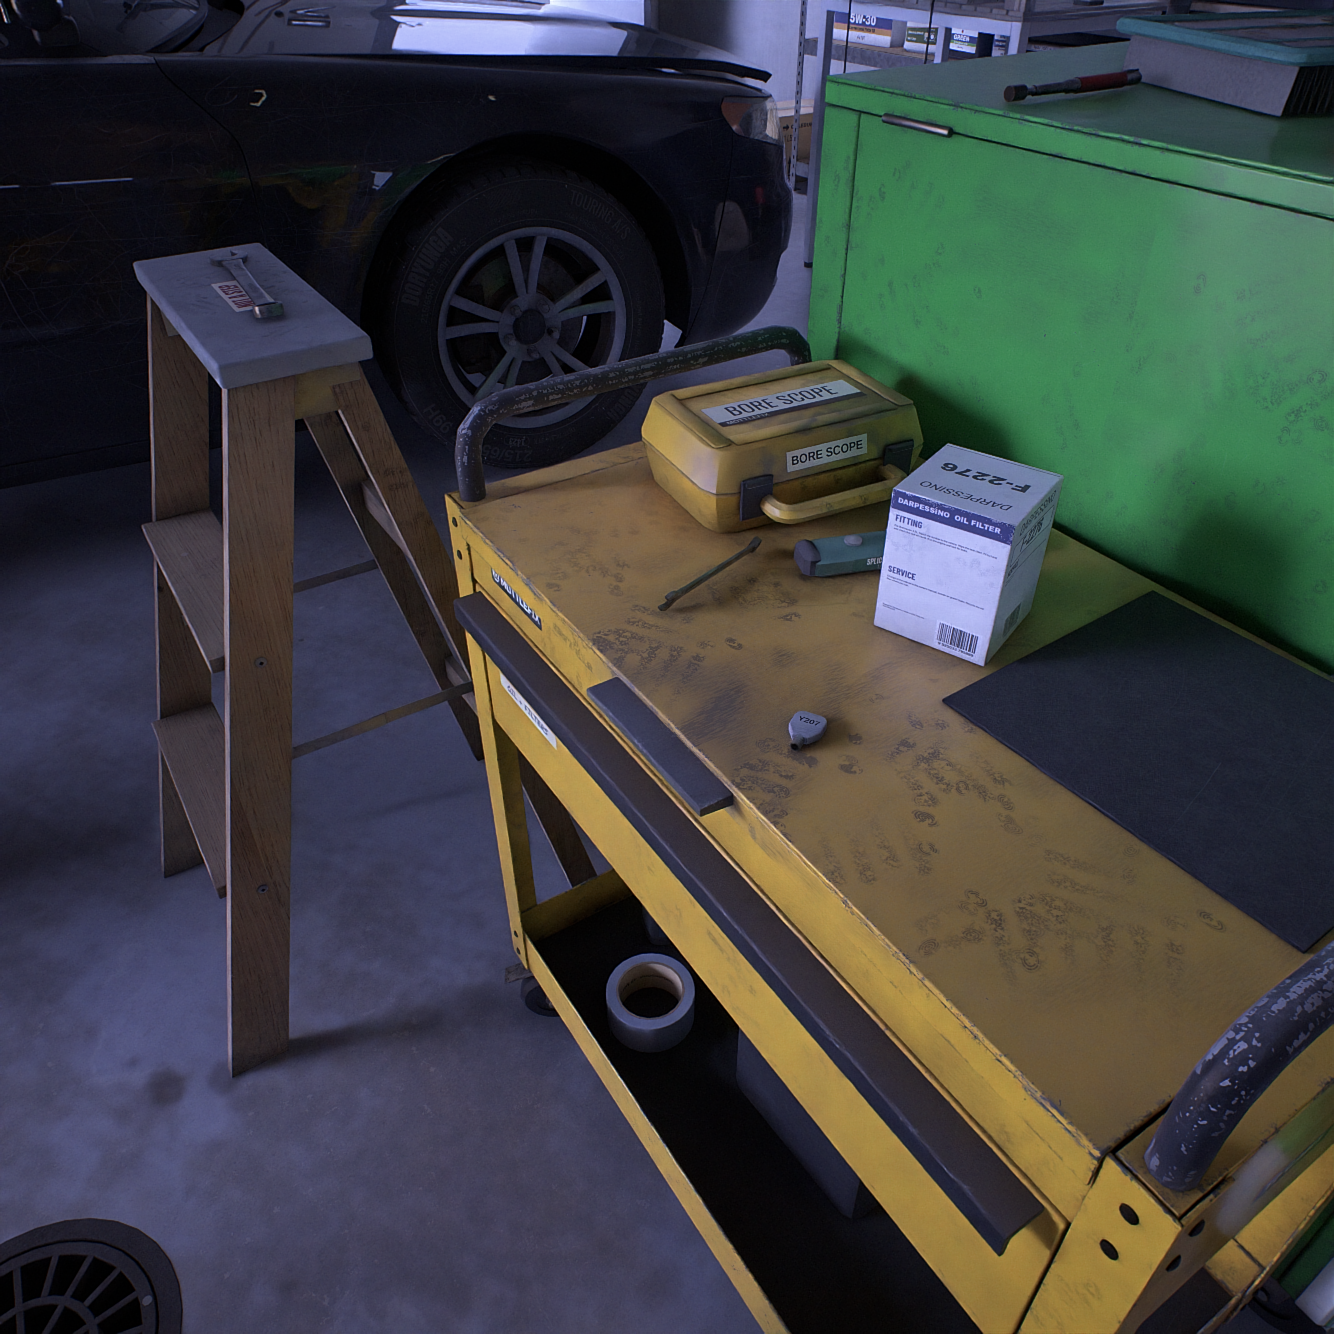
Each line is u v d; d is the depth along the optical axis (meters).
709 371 3.159
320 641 2.056
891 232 0.952
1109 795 0.619
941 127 0.858
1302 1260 0.947
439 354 2.357
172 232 1.962
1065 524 0.896
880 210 0.954
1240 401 0.730
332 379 0.979
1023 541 0.684
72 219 1.880
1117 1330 0.489
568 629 0.775
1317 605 0.732
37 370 1.996
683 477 0.867
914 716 0.681
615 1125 1.261
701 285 2.555
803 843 0.593
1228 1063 0.405
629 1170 1.217
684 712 0.685
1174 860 0.578
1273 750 0.650
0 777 1.749
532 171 2.236
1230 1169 0.445
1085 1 2.945
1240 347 0.717
